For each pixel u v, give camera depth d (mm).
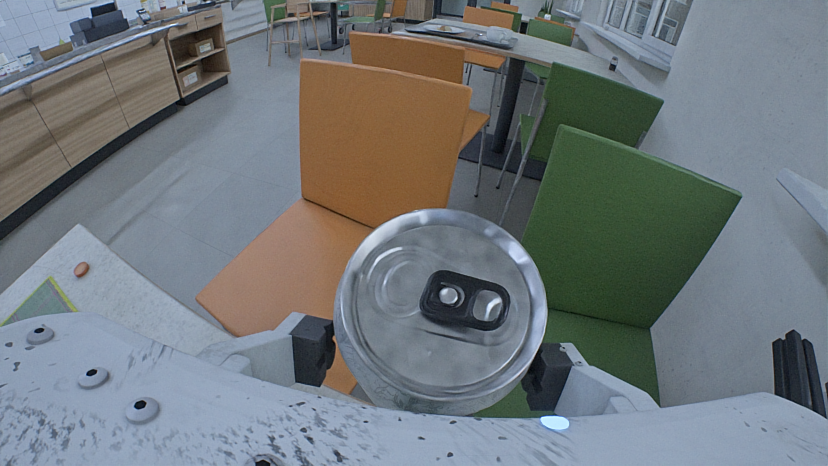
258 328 544
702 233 423
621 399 59
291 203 1494
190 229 1318
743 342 453
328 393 230
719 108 681
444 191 614
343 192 737
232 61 3615
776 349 235
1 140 957
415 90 535
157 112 2149
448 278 88
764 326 408
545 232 524
